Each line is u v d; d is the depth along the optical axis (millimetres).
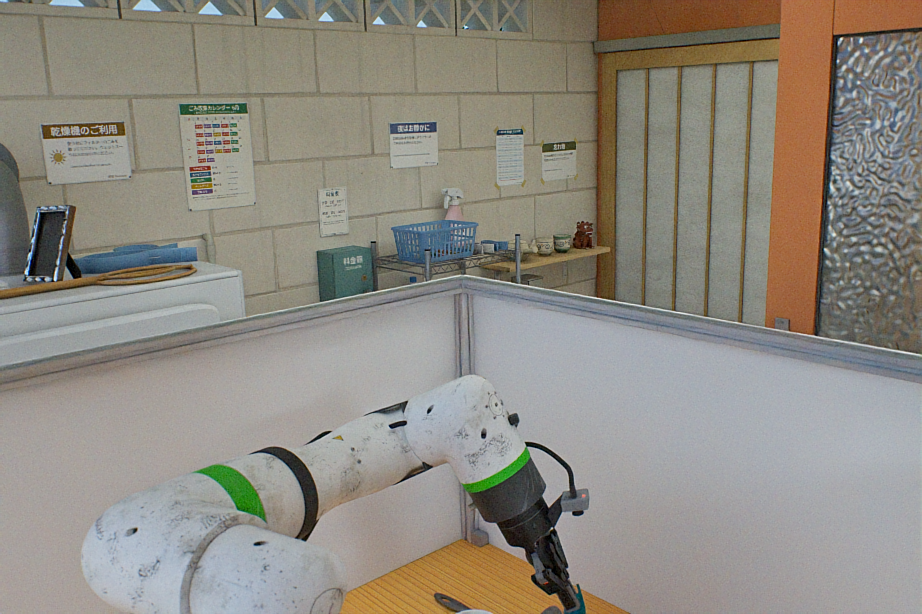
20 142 2142
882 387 1208
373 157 2892
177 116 2407
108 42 2250
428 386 1807
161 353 1367
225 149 2514
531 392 1735
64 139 2207
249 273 2631
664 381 1485
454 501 1911
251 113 2558
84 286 1807
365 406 1701
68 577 1350
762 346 1301
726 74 3170
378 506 1762
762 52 3042
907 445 1196
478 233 3277
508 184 3346
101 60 2245
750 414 1371
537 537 1166
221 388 1481
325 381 1626
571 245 3651
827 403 1272
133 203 2357
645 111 3444
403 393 1763
